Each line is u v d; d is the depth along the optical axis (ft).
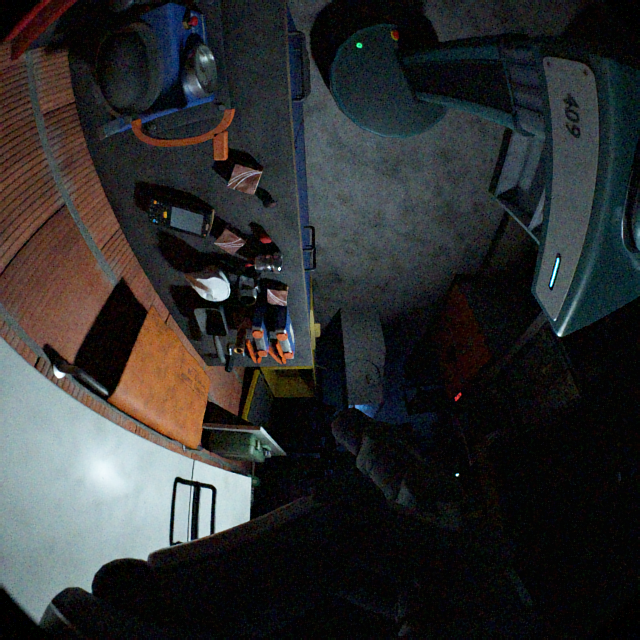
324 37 2.231
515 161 3.271
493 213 4.556
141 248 1.734
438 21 1.790
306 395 6.088
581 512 3.942
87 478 0.498
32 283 0.769
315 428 10.966
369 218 4.817
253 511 4.286
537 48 0.186
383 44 1.881
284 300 2.180
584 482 4.526
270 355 3.029
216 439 2.804
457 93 1.481
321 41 2.286
